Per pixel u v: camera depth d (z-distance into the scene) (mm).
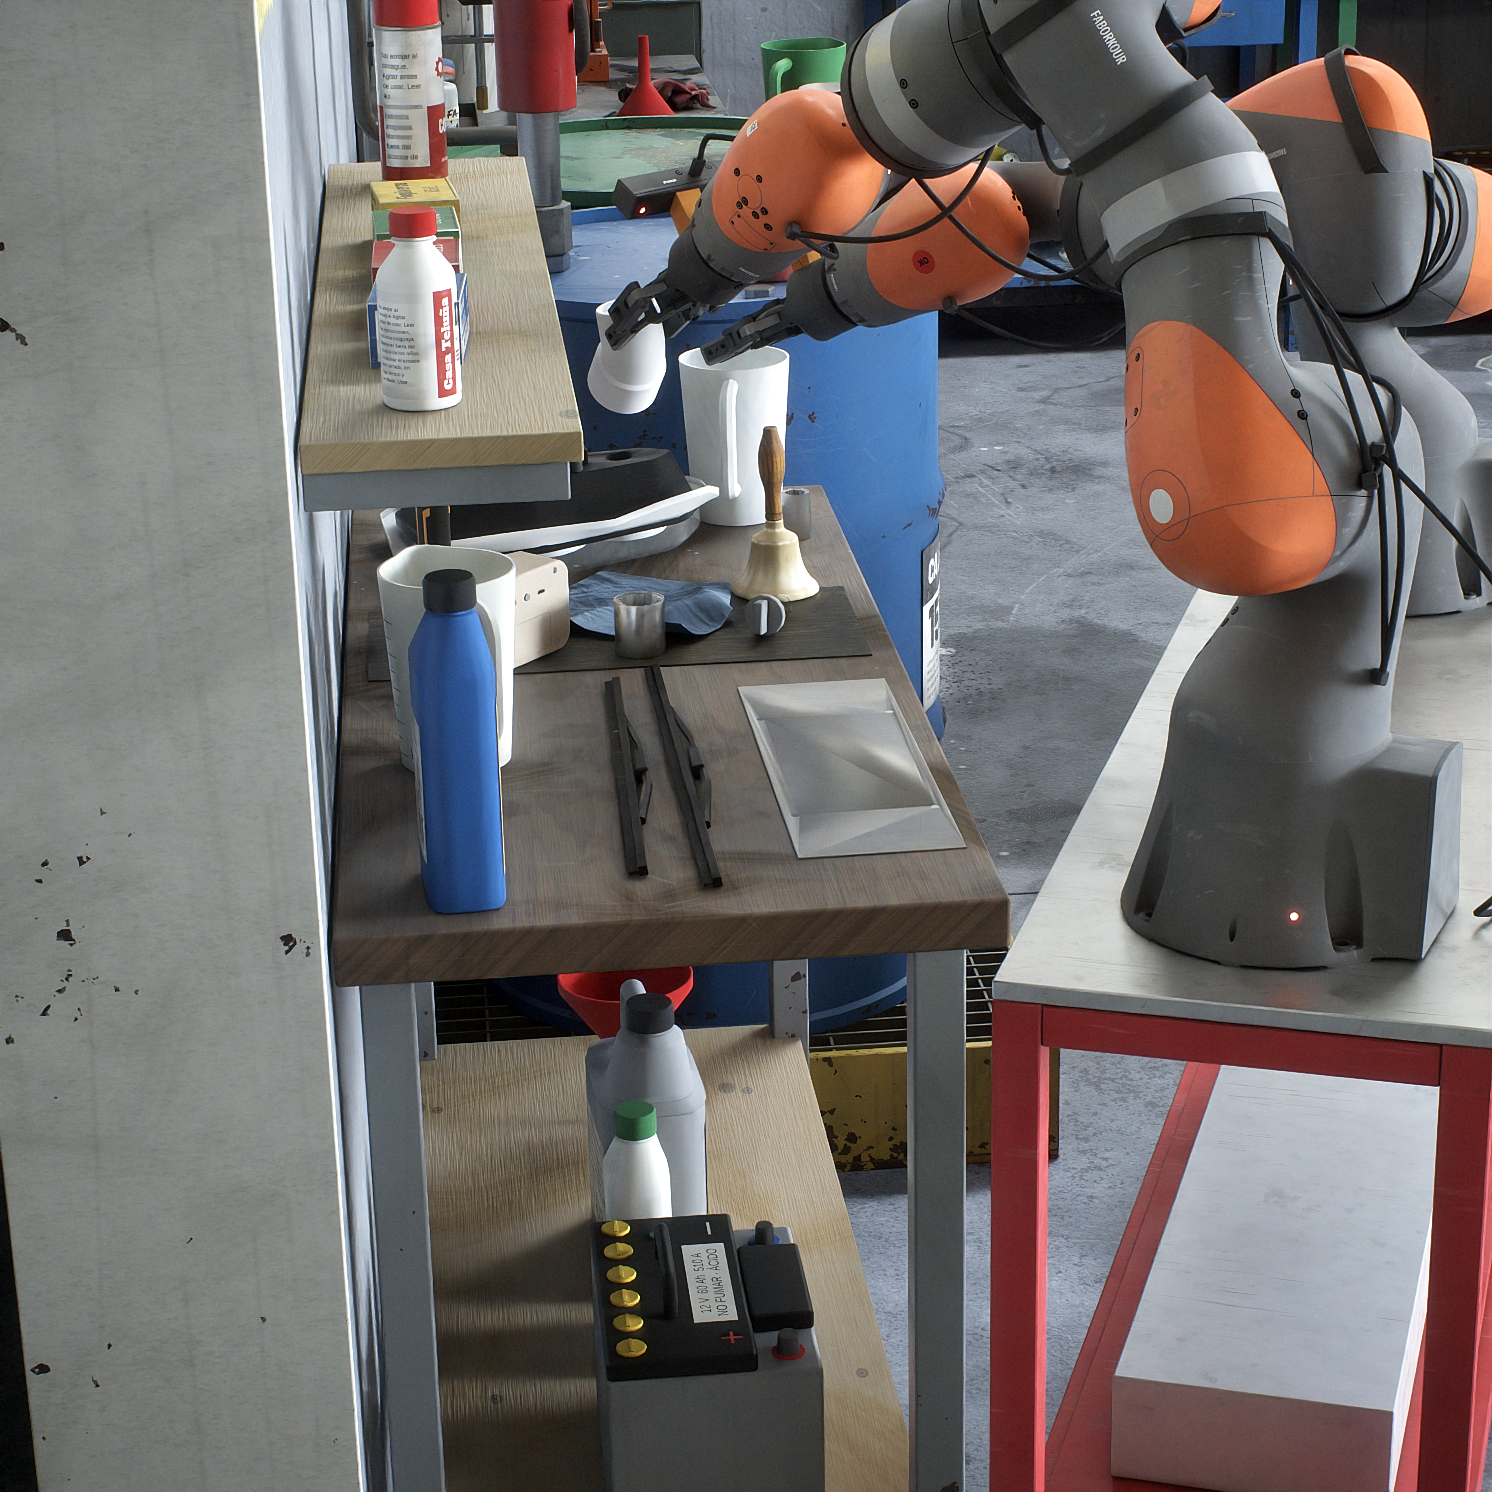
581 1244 3190
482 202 3071
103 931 2188
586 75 5955
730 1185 3298
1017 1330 2609
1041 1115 2547
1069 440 6921
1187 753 2543
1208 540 2417
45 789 2150
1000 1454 2652
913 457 3739
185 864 2178
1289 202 2889
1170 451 2424
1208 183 2463
